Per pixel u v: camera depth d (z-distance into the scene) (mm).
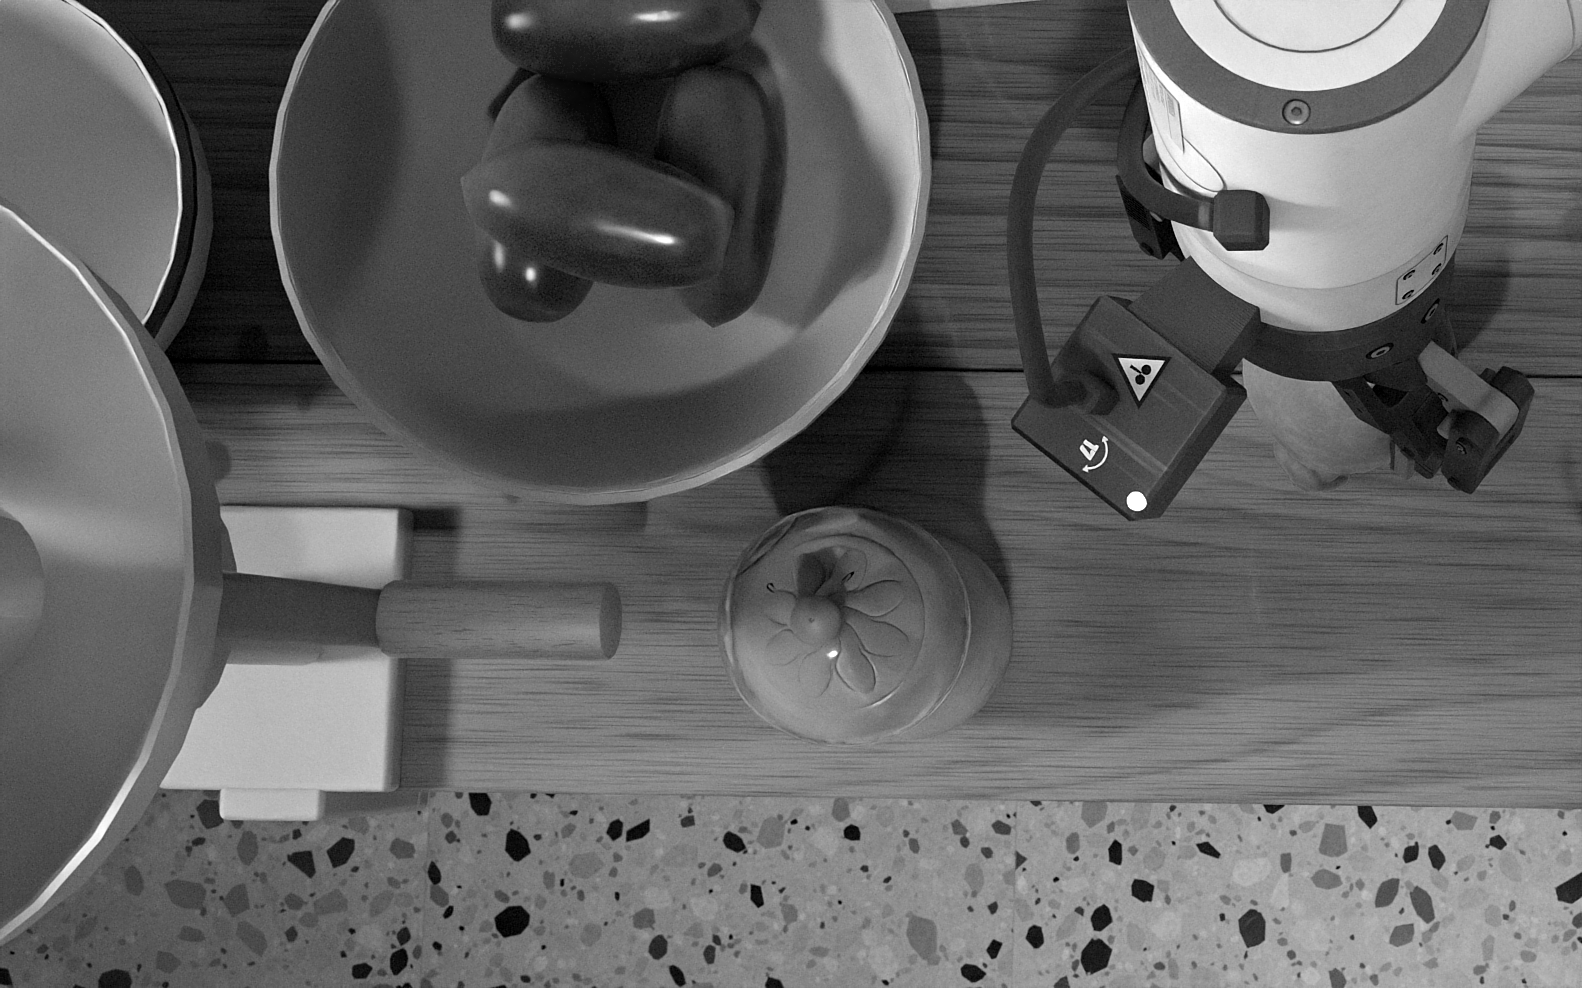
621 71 856
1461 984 1729
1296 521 882
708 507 887
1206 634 879
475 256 893
